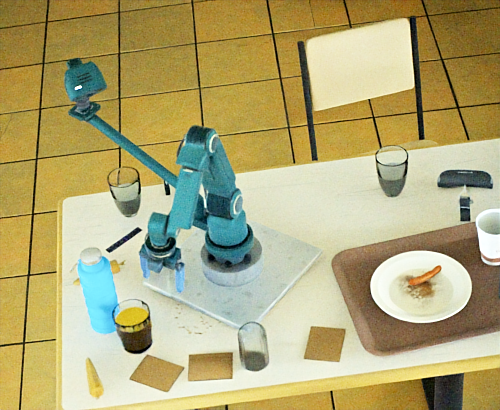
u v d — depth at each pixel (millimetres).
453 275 2943
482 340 2811
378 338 2852
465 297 2877
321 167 3300
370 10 5119
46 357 3989
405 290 2941
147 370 2874
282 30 5095
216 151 2732
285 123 4664
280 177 3292
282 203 3220
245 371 2840
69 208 3315
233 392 2802
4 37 5329
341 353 2840
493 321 2842
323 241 3103
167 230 2719
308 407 3710
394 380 2796
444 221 3097
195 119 4751
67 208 3316
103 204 3308
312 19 5125
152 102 4861
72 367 2916
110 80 5002
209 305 2978
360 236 3098
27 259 4323
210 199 2895
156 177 4540
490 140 3291
